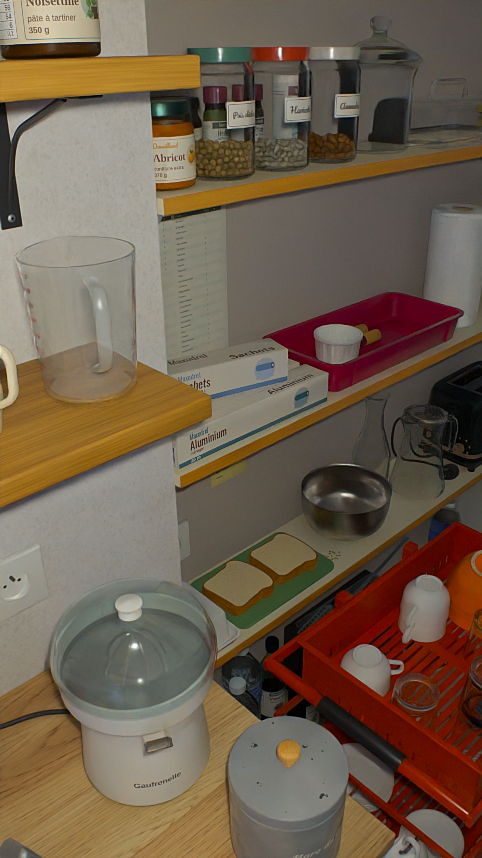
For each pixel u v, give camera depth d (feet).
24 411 2.117
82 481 2.837
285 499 4.906
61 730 2.773
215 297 3.778
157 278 2.734
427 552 4.398
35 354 2.484
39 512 2.742
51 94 1.509
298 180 3.012
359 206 4.335
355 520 4.569
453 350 4.499
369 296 4.740
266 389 3.552
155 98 2.932
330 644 3.930
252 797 2.094
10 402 1.874
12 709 2.863
